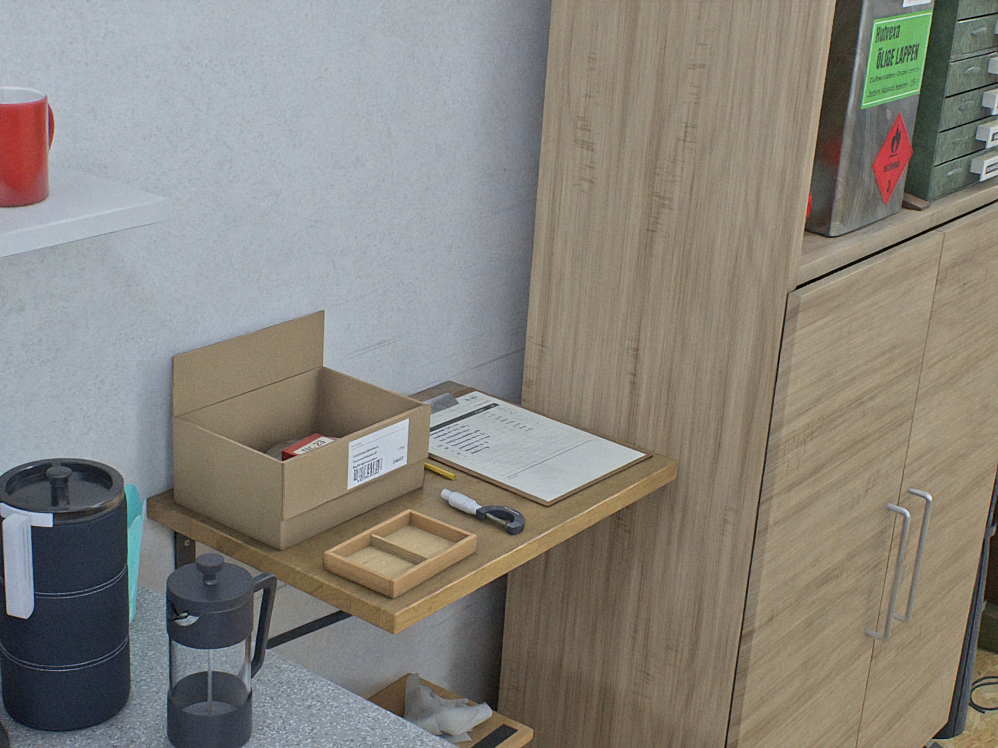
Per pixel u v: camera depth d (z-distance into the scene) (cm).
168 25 174.8
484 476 202.6
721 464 216.3
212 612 141.3
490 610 261.8
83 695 147.7
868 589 252.6
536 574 241.9
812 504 224.4
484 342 239.5
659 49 206.1
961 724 322.4
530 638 246.0
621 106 211.8
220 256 190.7
